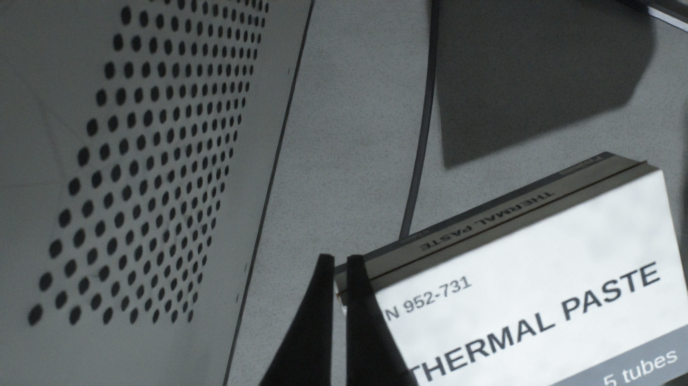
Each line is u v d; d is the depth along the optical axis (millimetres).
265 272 310
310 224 313
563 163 307
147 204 176
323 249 309
